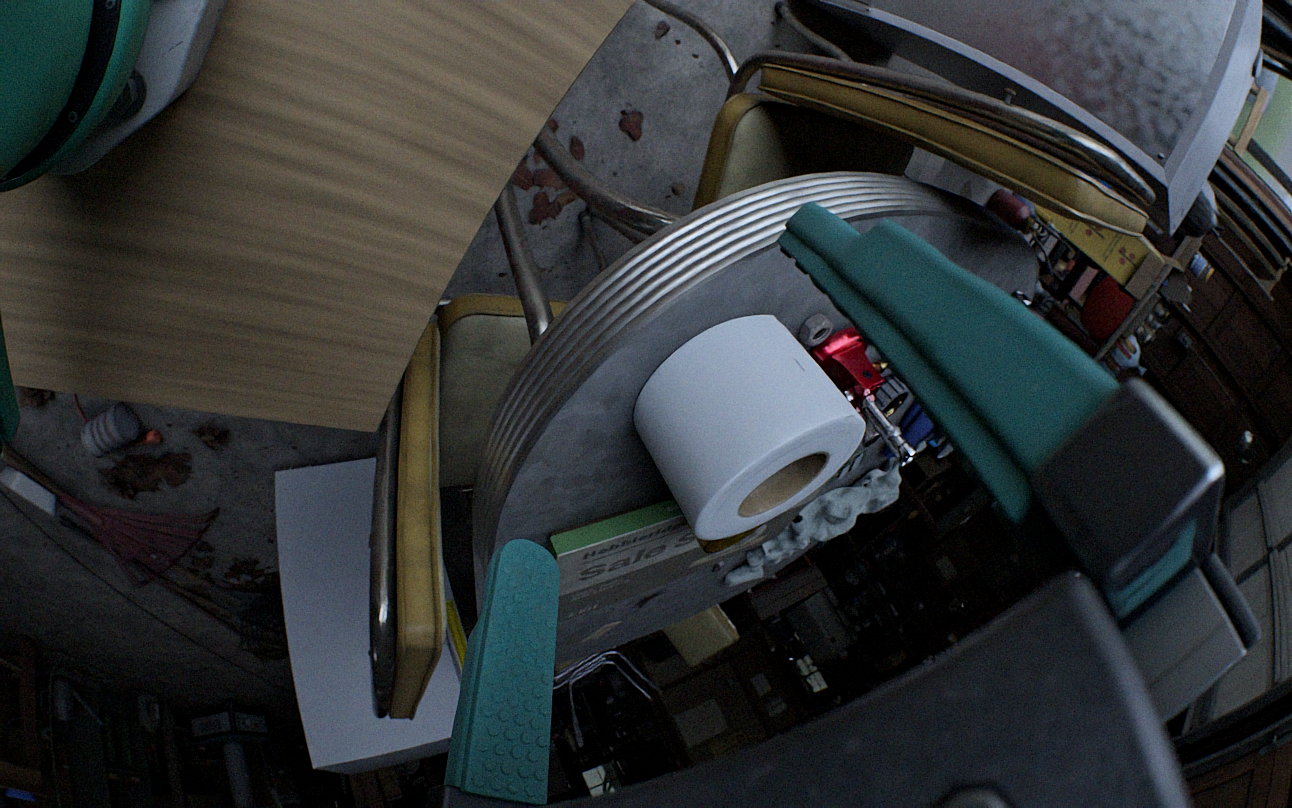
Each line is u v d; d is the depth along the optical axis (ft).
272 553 5.109
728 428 1.019
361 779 6.927
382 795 6.907
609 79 2.753
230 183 0.703
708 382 1.077
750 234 1.003
